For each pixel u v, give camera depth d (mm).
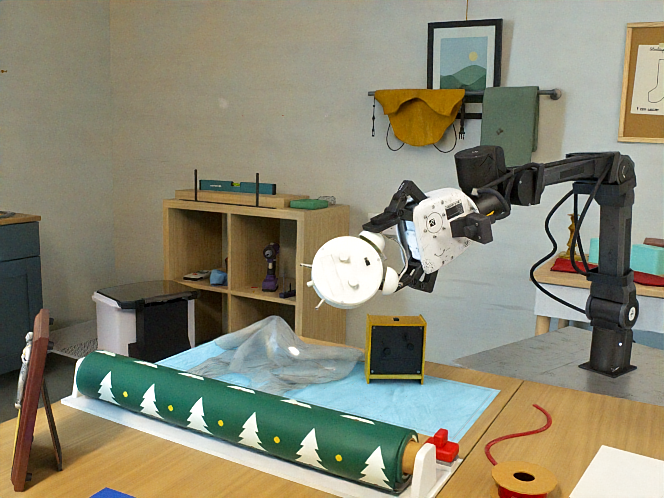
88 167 3463
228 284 2767
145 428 850
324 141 2919
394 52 2697
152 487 716
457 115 2582
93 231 3540
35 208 3203
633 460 802
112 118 3558
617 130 2316
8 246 2652
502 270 2597
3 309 2670
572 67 2362
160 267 3527
